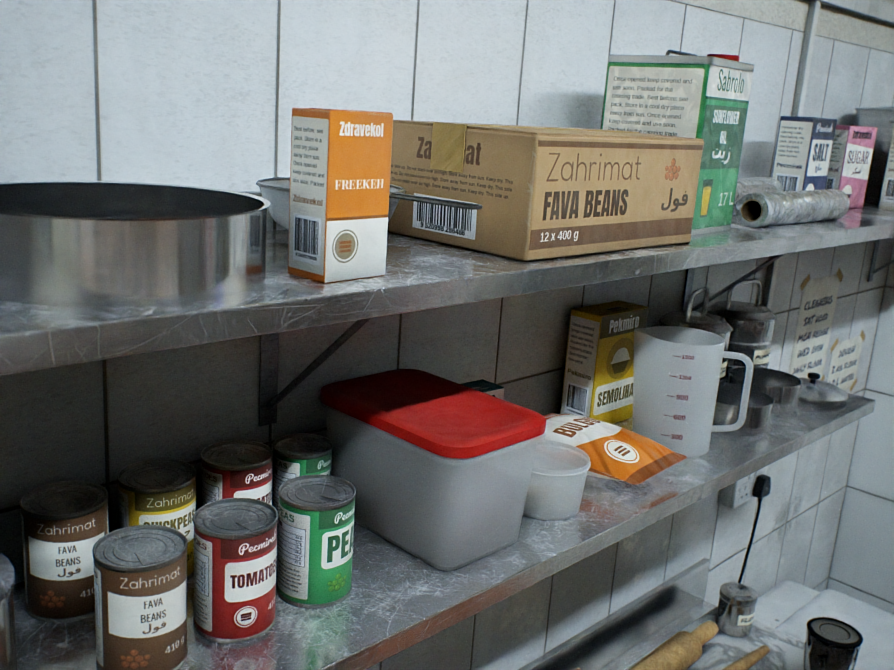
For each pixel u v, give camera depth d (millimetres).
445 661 1406
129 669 735
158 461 922
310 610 863
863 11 1911
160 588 727
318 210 719
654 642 1798
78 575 812
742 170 1729
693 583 1912
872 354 2480
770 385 1638
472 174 925
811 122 1605
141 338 586
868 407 1642
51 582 806
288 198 858
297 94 982
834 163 1710
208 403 990
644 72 1186
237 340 998
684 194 1072
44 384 855
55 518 790
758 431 1420
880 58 2075
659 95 1177
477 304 1270
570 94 1312
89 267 595
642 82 1190
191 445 987
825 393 1619
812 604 2120
